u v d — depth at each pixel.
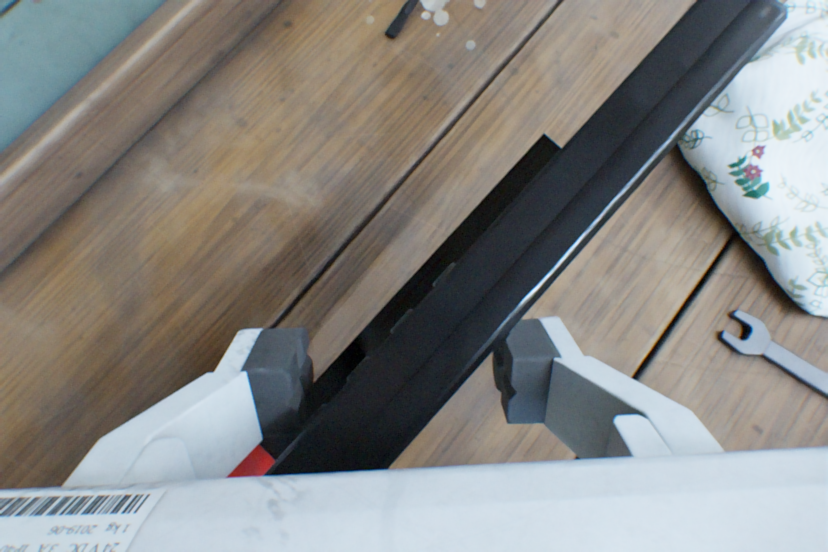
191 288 0.295
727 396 0.248
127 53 0.291
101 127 0.301
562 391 0.085
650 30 0.318
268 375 0.084
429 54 0.329
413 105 0.318
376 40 0.337
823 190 0.254
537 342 0.090
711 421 0.245
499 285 0.077
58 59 0.274
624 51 0.316
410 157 0.307
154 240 0.307
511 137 0.305
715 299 0.263
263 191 0.310
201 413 0.075
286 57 0.341
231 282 0.294
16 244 0.304
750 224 0.256
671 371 0.254
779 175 0.254
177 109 0.336
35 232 0.310
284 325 0.283
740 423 0.243
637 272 0.272
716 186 0.265
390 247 0.291
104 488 0.051
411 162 0.306
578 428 0.084
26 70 0.264
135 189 0.320
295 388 0.088
